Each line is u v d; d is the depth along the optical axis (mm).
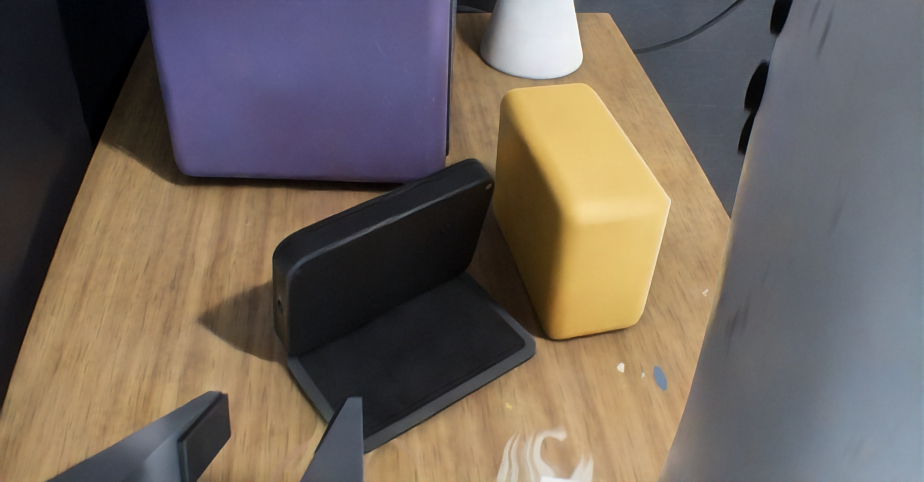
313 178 467
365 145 449
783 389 60
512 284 426
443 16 402
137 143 517
